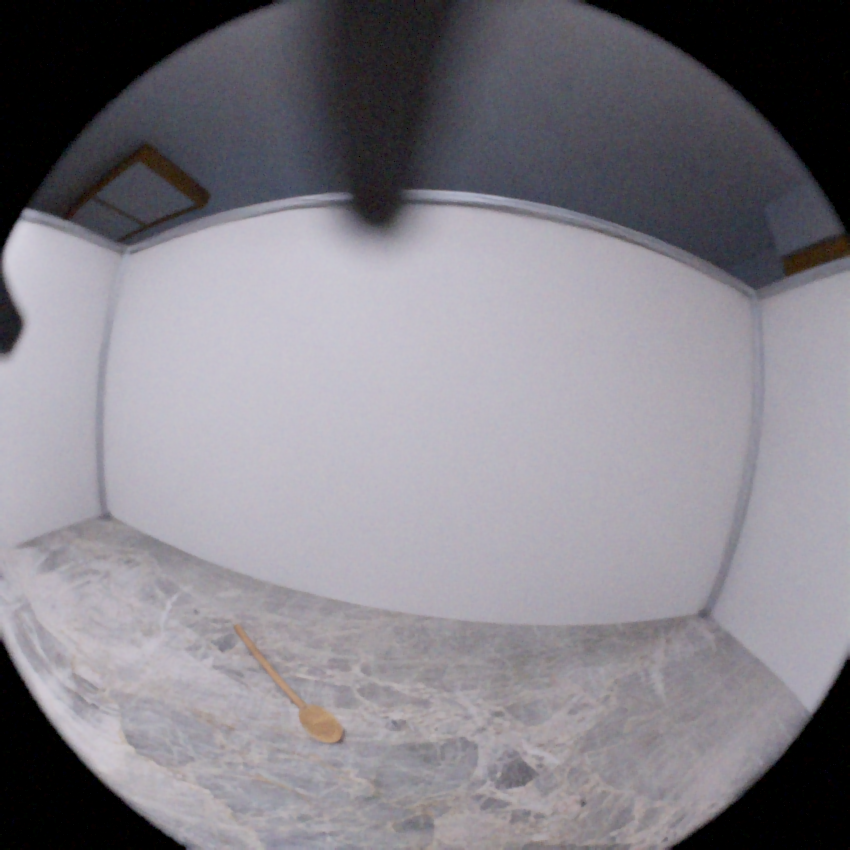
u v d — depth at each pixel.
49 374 0.403
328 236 0.540
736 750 0.132
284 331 0.566
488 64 0.513
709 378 0.510
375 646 0.489
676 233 1.182
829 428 0.264
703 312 0.495
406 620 0.582
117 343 0.603
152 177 0.809
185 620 0.413
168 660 0.307
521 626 0.586
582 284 0.517
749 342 0.487
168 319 0.583
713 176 0.634
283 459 0.592
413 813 0.182
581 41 0.277
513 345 0.540
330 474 0.587
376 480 0.582
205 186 1.147
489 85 0.623
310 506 0.597
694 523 0.543
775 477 0.427
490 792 0.214
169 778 0.116
